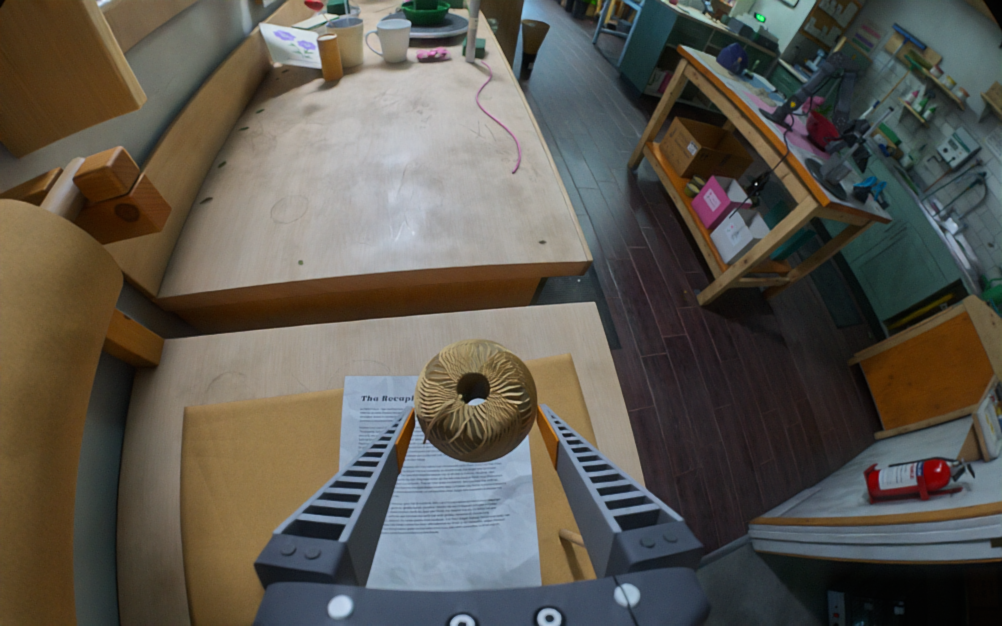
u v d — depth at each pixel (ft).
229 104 1.688
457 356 0.623
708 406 4.560
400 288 1.554
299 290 1.408
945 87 3.305
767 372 5.002
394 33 2.095
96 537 0.688
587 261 1.603
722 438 4.353
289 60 1.921
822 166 2.934
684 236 6.174
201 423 1.013
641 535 0.270
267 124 1.822
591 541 0.335
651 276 5.517
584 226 5.806
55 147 0.601
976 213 3.681
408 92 2.127
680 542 0.254
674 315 5.217
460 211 1.624
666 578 0.203
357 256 1.430
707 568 3.483
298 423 1.086
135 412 0.966
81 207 0.405
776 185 8.203
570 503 0.426
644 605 0.181
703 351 4.987
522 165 1.859
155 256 1.176
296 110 1.917
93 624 0.518
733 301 5.598
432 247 1.502
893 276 5.370
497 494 1.080
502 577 0.956
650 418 4.365
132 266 1.028
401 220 1.553
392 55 2.284
